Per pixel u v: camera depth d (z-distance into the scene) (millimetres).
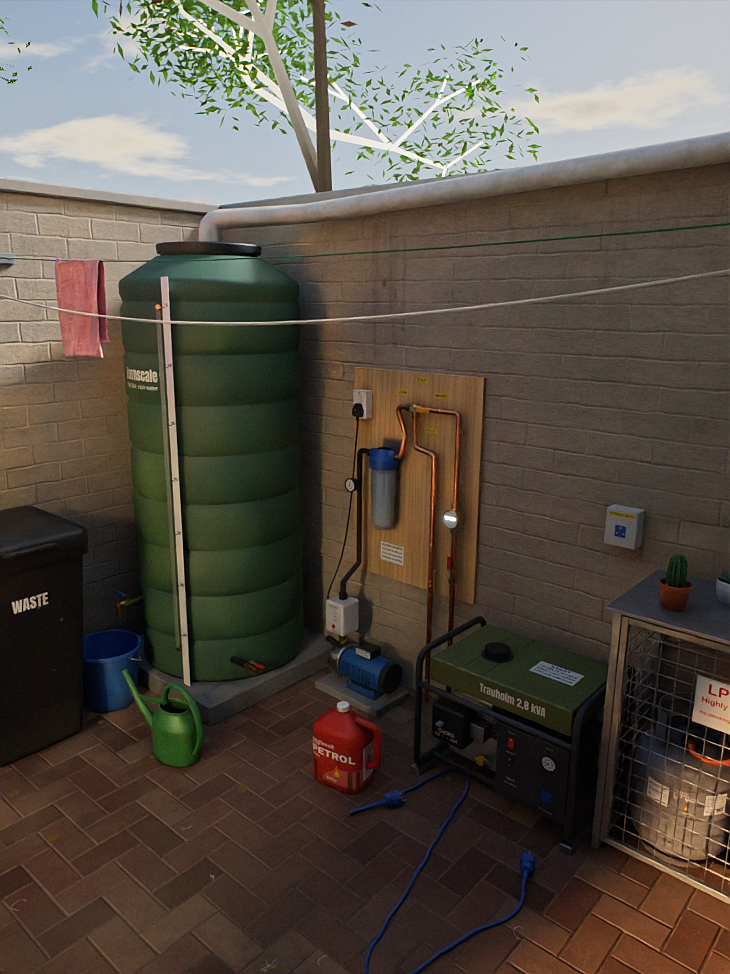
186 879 2206
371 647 3174
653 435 2395
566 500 2643
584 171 2285
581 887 2188
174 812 2497
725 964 1936
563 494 2647
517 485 2767
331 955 1954
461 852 2324
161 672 3251
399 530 3175
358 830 2416
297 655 3417
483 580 2949
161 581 3098
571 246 2464
